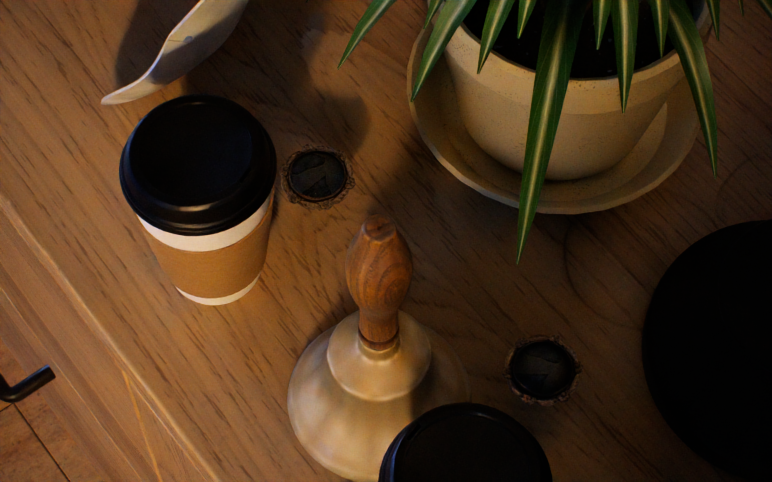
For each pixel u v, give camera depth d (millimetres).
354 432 726
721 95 838
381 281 632
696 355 739
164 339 772
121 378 808
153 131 703
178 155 697
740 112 833
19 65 845
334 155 791
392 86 839
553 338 748
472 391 760
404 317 717
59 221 801
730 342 732
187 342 771
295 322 776
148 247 795
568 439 749
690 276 763
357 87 839
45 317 941
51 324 935
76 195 808
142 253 793
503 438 637
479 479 629
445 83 833
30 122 828
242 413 755
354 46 706
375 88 838
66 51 849
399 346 703
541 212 780
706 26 716
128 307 780
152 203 686
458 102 799
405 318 717
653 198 809
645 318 773
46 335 993
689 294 756
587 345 771
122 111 832
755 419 725
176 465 822
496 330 775
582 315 779
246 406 756
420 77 686
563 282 787
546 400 734
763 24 859
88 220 802
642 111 740
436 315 779
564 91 665
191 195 686
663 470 742
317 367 741
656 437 749
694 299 753
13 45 851
